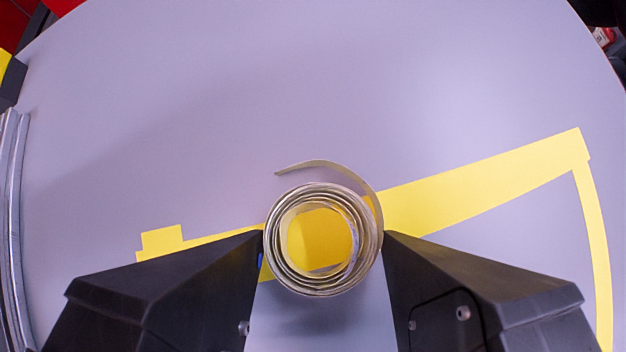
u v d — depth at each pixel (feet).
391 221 0.438
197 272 0.180
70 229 0.455
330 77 0.510
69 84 0.563
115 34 0.595
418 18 0.550
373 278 0.418
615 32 2.771
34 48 0.656
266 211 0.452
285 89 0.507
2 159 0.423
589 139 0.459
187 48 0.551
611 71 0.521
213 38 0.553
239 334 0.261
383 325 0.397
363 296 0.411
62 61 0.598
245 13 0.569
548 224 0.417
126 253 0.440
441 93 0.495
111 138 0.503
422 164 0.461
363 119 0.485
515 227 0.422
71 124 0.524
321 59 0.522
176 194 0.465
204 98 0.511
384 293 0.411
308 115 0.491
